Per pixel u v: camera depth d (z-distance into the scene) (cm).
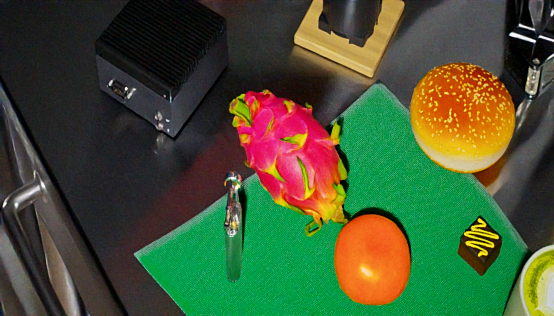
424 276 101.8
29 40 119.3
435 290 100.9
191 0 113.6
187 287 101.8
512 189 106.9
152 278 102.6
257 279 102.1
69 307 151.0
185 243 104.4
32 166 121.3
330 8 114.8
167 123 110.4
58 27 120.2
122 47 110.6
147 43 110.6
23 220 149.4
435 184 107.3
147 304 101.1
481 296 100.4
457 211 105.5
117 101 114.3
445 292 100.8
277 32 119.0
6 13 121.6
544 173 107.8
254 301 100.8
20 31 120.1
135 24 112.0
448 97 106.5
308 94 114.1
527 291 92.4
